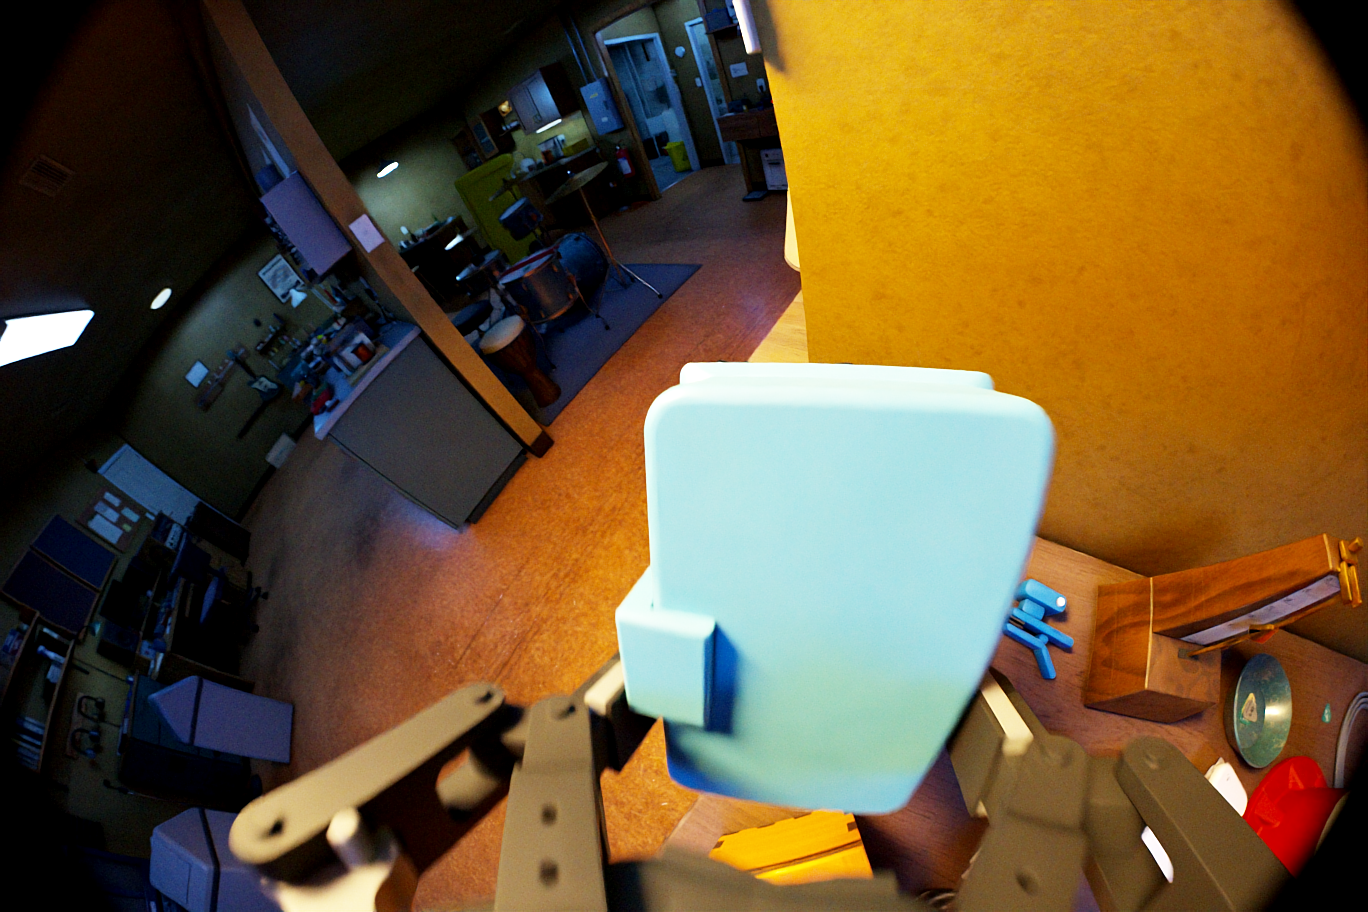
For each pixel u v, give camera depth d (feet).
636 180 12.941
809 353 0.956
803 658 0.195
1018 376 0.612
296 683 4.187
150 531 4.141
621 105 10.263
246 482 10.433
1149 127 0.167
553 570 4.422
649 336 6.955
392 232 13.449
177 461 7.352
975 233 0.476
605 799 2.605
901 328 0.726
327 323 11.510
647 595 0.231
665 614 0.212
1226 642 0.230
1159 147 0.173
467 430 4.758
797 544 0.182
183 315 6.567
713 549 0.196
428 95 9.828
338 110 5.871
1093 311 0.412
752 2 0.352
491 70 10.567
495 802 0.166
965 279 0.551
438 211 14.885
